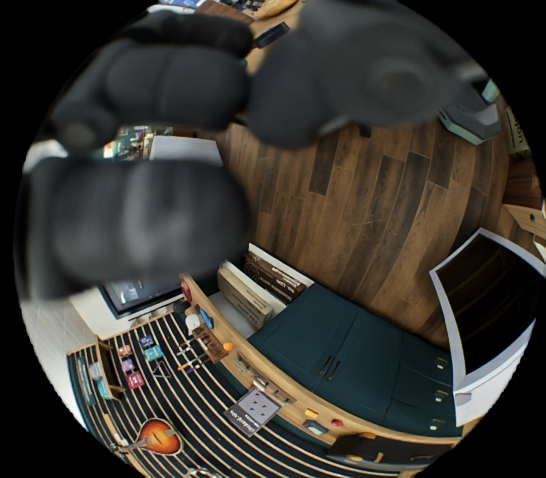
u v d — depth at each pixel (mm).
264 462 286
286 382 505
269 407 634
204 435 382
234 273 1259
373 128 751
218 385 737
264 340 692
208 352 787
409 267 825
